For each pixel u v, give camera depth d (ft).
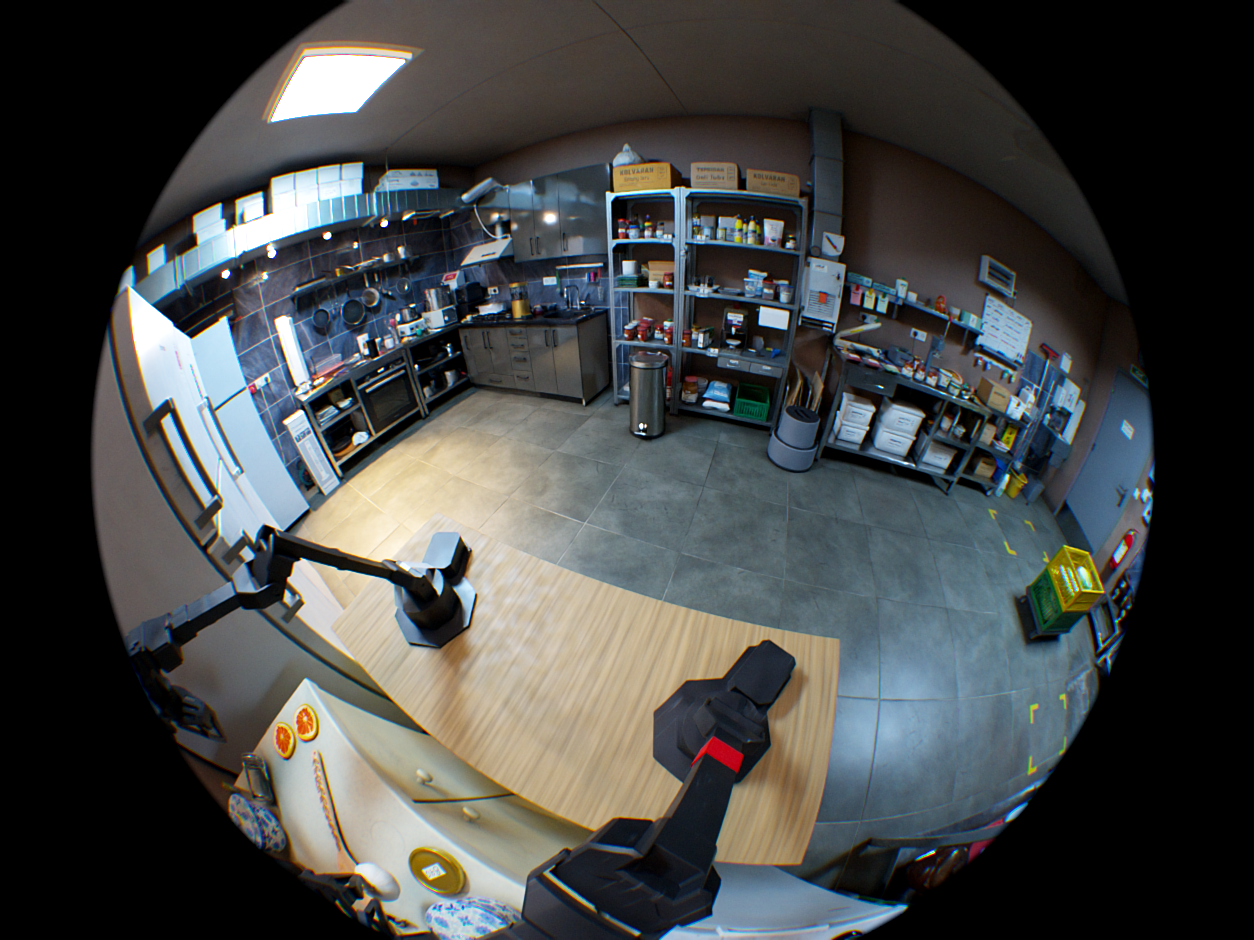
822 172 4.468
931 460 6.099
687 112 5.112
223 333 2.766
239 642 0.823
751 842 0.691
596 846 0.282
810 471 7.251
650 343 8.634
